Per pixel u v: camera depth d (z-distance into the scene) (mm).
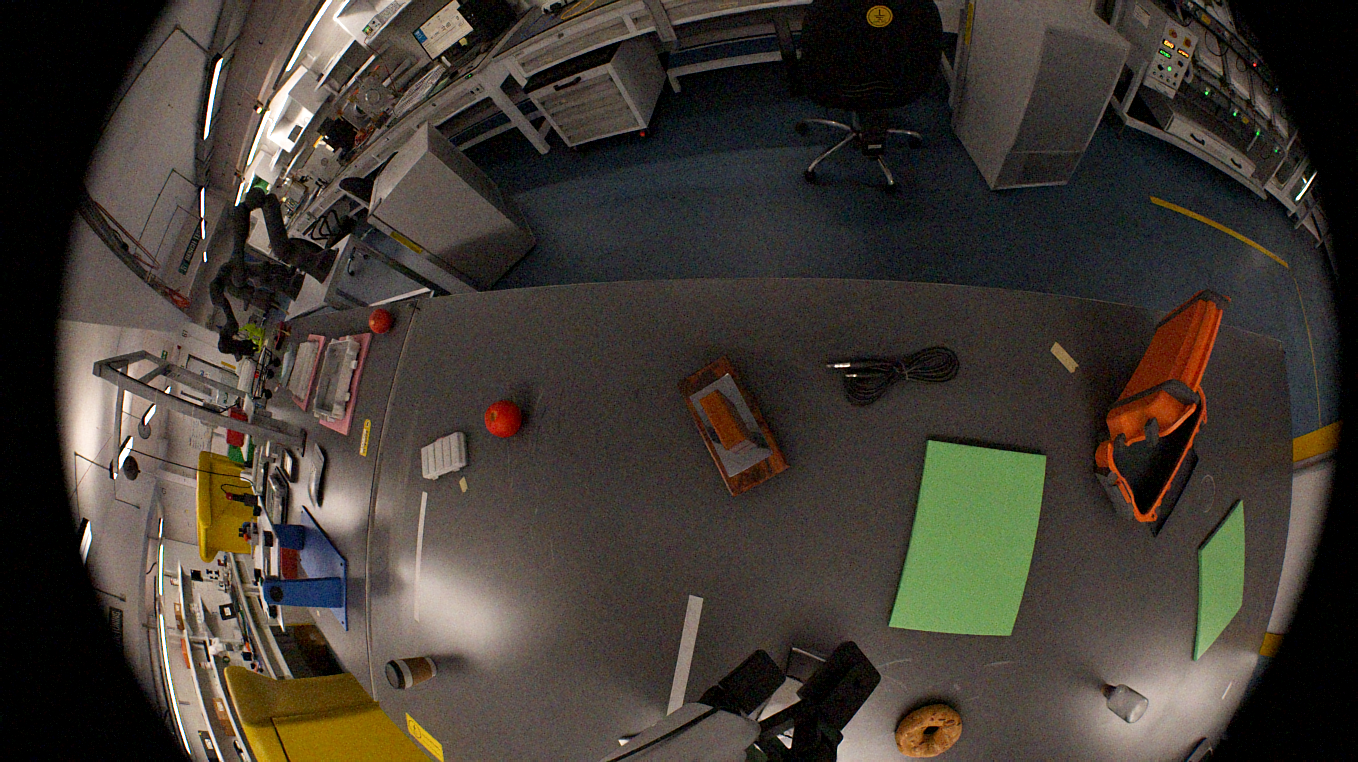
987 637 306
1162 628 174
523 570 524
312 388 1036
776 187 1614
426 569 589
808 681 135
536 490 558
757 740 112
